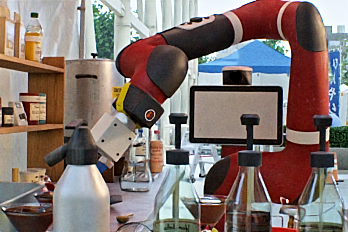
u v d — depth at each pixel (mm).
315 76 1458
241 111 1663
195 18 1480
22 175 2189
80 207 977
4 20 1943
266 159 1552
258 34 1551
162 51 1270
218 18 1497
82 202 978
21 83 2952
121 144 1246
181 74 1274
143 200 2106
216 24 1483
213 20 1493
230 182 1558
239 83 1672
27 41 2222
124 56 1355
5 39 1945
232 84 1678
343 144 11712
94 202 985
